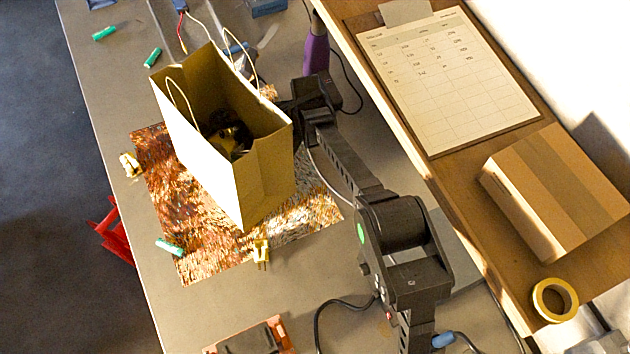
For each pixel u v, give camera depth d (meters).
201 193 1.140
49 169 2.130
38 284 1.897
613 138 0.654
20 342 1.794
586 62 0.649
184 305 1.021
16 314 1.839
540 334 1.006
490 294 1.074
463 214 0.651
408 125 0.707
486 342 1.025
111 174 1.150
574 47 0.659
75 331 1.826
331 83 1.255
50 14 2.545
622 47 0.591
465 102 0.733
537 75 0.743
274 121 0.950
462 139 0.702
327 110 0.941
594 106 0.664
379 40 0.780
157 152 1.183
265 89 1.291
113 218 1.655
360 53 0.769
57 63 2.399
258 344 0.929
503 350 1.020
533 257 0.628
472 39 0.794
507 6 0.747
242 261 1.071
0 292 1.873
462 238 0.645
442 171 0.679
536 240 0.611
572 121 0.712
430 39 0.788
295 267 1.074
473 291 1.075
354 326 1.024
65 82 2.349
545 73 0.726
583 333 0.870
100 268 1.943
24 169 2.122
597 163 0.697
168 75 0.948
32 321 1.832
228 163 0.846
